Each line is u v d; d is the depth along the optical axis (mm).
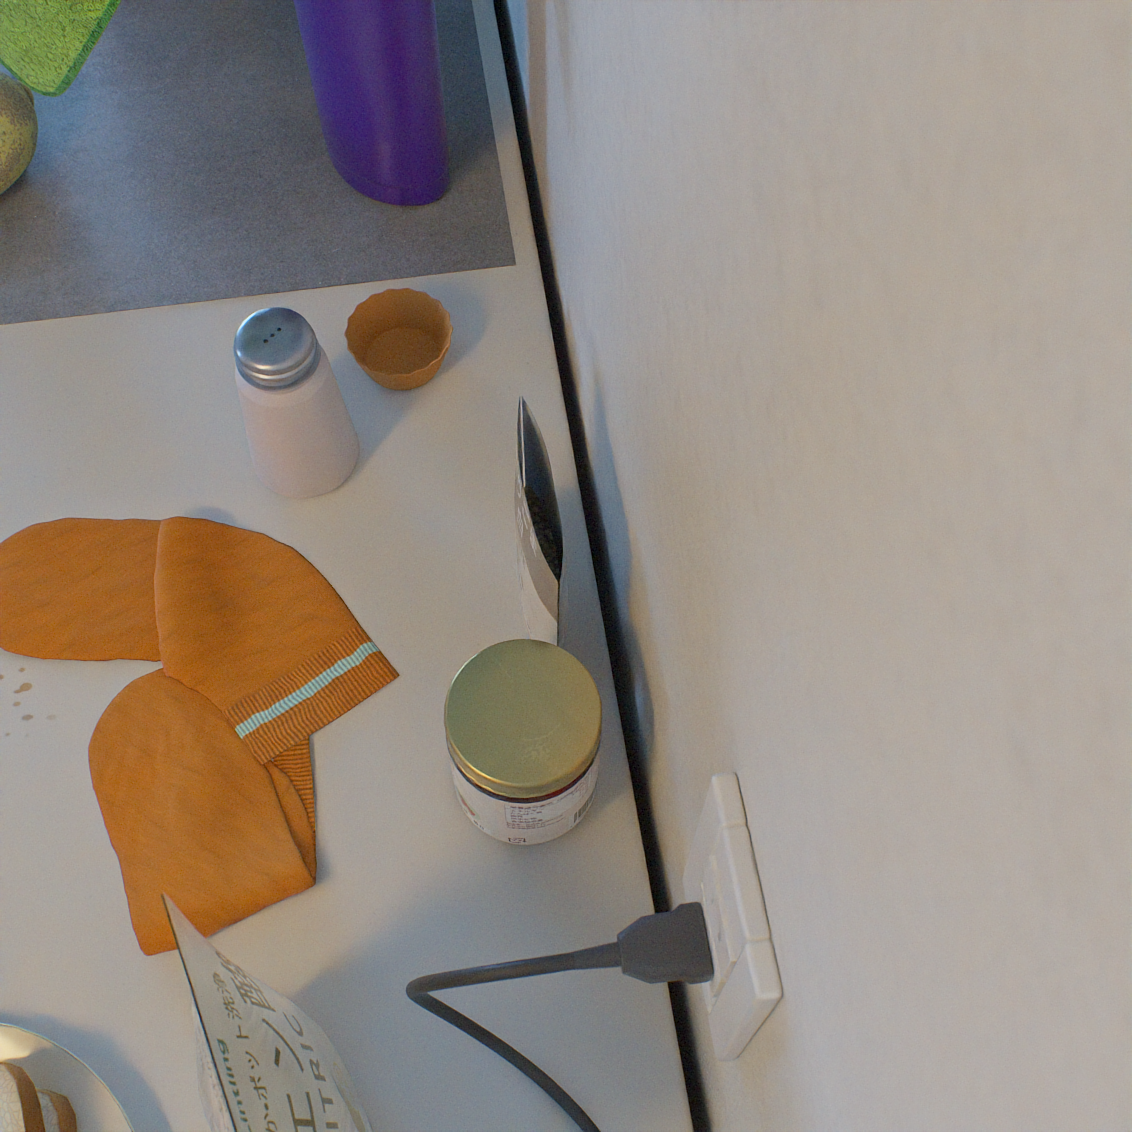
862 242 257
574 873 669
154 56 910
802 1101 414
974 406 213
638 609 654
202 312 818
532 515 694
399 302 799
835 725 320
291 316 682
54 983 645
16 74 679
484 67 907
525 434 675
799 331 308
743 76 328
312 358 681
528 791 603
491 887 666
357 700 706
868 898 311
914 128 223
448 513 758
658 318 493
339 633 723
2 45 664
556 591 617
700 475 450
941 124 212
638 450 586
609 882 667
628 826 679
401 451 776
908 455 246
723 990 483
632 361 570
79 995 643
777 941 421
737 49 331
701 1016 616
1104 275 167
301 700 706
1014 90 185
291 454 722
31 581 735
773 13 296
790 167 298
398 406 789
